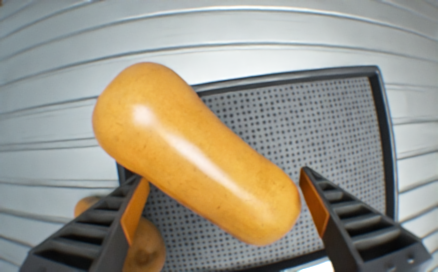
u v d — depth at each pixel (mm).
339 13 273
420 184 272
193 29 266
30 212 245
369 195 241
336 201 116
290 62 266
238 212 120
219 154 118
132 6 267
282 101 246
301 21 270
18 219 243
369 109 248
